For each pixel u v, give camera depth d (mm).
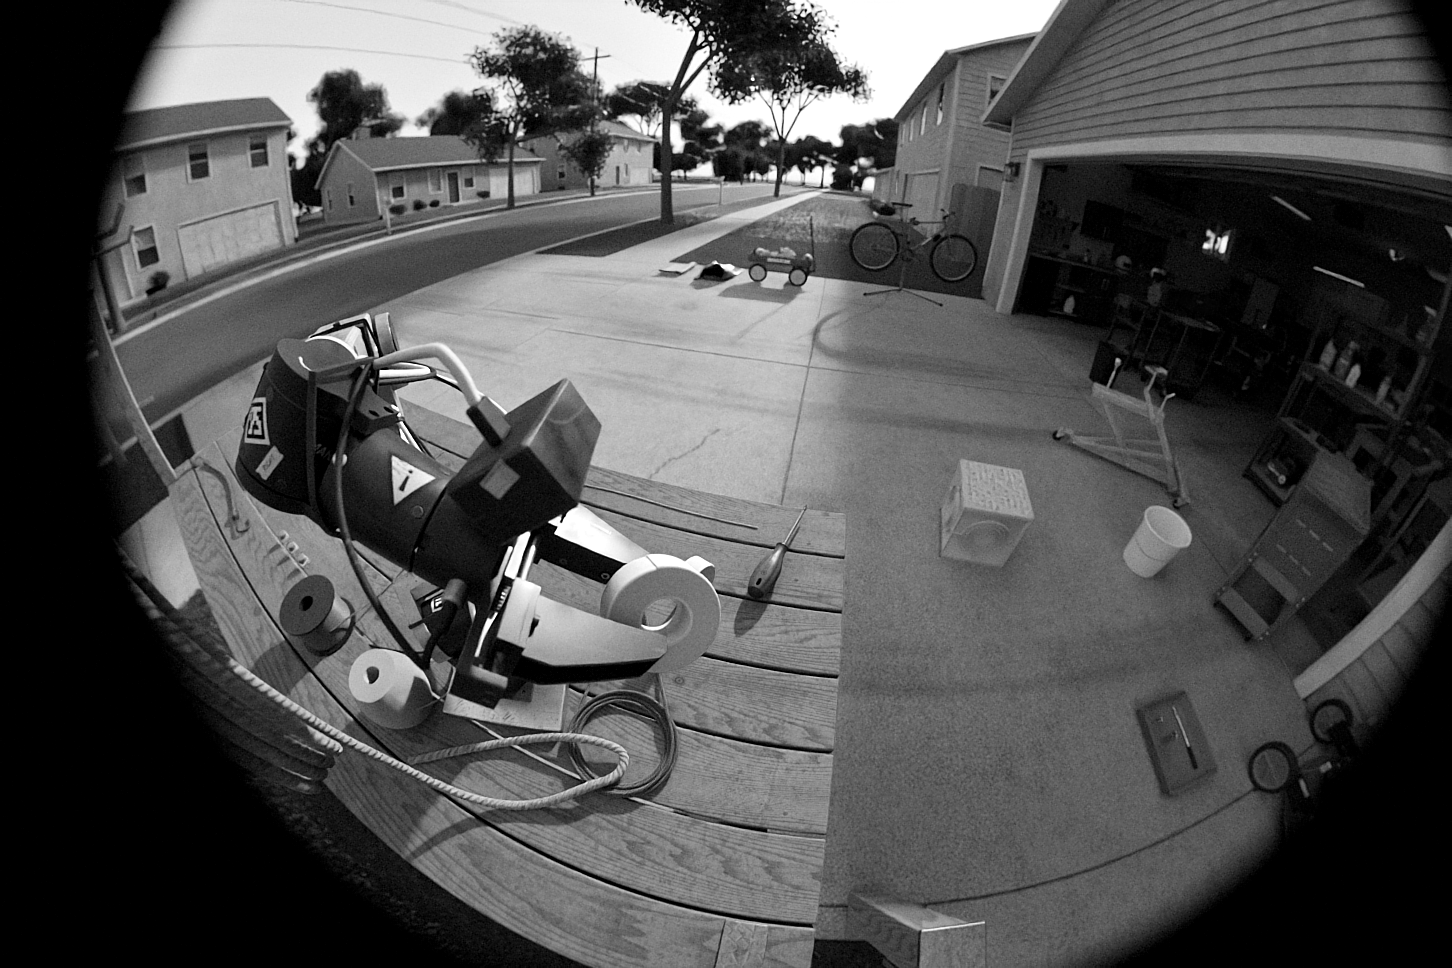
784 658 375
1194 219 4368
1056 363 3472
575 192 25739
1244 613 775
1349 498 561
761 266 5024
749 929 96
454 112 34559
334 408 102
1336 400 1171
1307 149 762
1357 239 1962
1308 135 737
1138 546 1247
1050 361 3507
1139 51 1920
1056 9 2563
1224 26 1061
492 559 128
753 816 203
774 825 196
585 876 116
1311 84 636
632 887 118
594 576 191
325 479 89
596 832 160
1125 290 4713
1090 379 3180
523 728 232
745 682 342
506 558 140
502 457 109
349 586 281
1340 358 1072
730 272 5120
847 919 292
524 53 12891
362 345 211
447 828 103
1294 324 2587
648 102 46829
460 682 80
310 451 86
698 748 264
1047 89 3519
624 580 176
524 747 216
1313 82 621
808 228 10744
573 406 159
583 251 6256
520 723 231
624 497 586
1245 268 4405
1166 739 528
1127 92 2180
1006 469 1513
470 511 108
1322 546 535
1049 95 3494
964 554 1417
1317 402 2922
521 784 179
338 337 181
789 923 108
